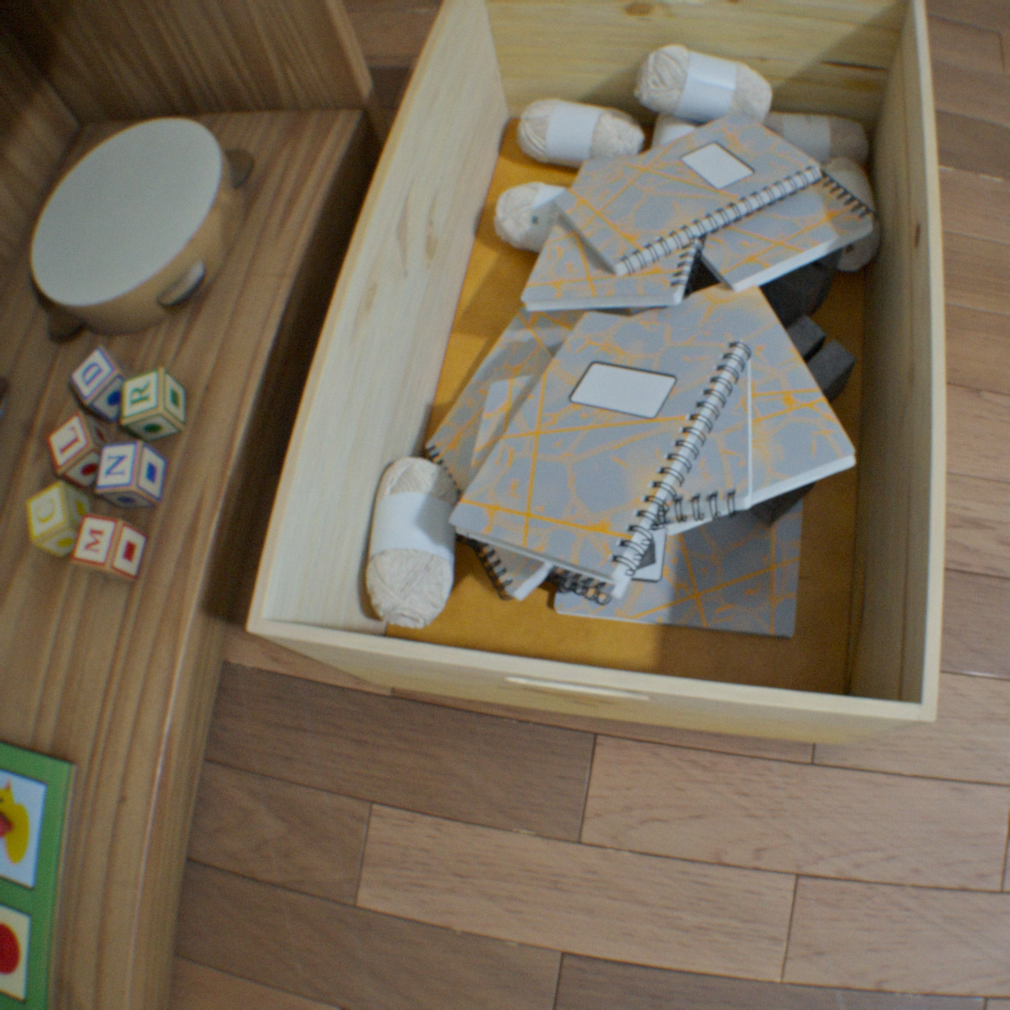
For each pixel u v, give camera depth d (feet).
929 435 1.290
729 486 1.315
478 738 1.754
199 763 1.713
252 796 1.714
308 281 1.929
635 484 1.330
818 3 1.658
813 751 1.749
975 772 1.728
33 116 1.754
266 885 1.661
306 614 1.363
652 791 1.725
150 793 1.459
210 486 1.629
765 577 1.765
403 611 1.508
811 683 1.734
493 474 1.423
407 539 1.519
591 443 1.400
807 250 1.587
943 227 2.100
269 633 1.195
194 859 1.673
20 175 1.774
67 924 1.379
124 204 1.667
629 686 1.176
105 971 1.357
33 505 1.503
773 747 1.748
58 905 1.382
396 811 1.710
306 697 1.774
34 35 1.584
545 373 1.522
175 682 1.520
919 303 1.422
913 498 1.355
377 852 1.686
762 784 1.728
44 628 1.546
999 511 1.886
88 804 1.448
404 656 1.187
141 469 1.539
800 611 1.775
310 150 1.869
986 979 1.606
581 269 1.667
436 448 1.780
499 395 1.564
